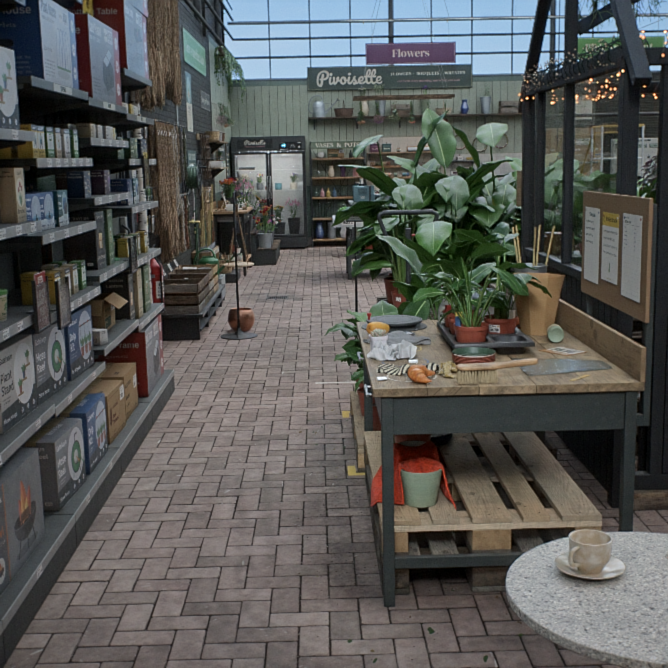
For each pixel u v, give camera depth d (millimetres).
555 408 3403
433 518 3565
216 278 10322
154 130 8888
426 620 3406
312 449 5457
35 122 5284
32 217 3994
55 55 4215
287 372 7448
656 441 4401
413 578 3749
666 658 1653
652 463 4419
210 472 5085
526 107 6083
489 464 4235
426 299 5601
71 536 4026
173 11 9881
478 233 4014
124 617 3479
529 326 4287
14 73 3704
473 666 3093
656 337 4318
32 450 3758
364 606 3524
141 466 5212
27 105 4716
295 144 17402
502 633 3302
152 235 9212
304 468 5120
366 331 4480
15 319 3609
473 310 4279
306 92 17945
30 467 3683
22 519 3571
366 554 3986
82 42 4851
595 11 5041
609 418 3413
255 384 7069
